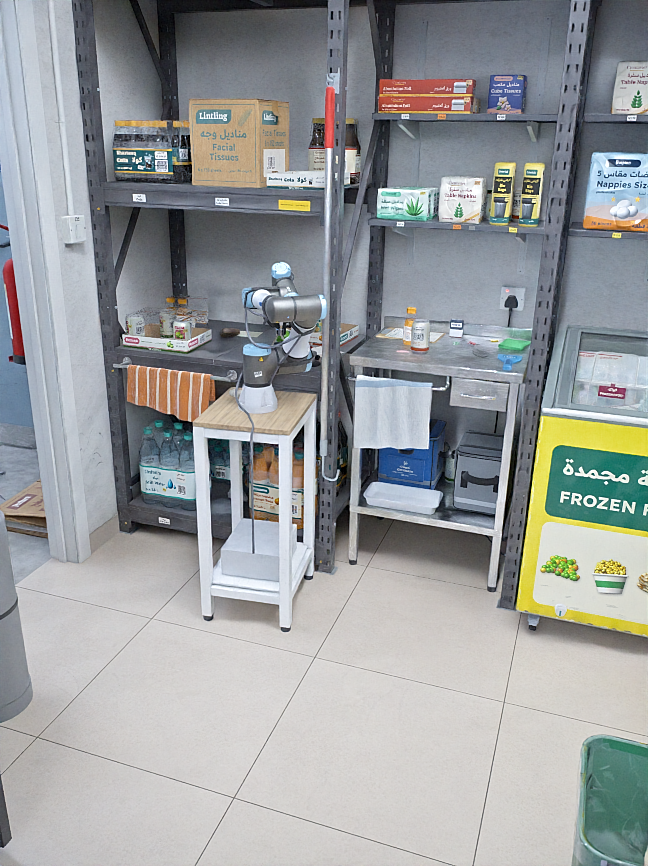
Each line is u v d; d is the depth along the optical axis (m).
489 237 2.893
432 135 2.838
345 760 2.053
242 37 2.948
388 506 2.875
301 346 2.401
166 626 2.601
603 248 2.773
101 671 2.378
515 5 2.608
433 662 2.445
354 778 1.996
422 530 3.270
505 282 2.929
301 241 3.146
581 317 2.879
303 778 1.993
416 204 2.671
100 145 2.669
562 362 2.518
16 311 2.766
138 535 3.189
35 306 2.617
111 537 3.161
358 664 2.429
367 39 2.801
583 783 1.326
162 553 3.055
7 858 1.759
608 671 2.417
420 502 2.925
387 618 2.665
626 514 2.321
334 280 2.526
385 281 3.084
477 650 2.506
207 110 2.514
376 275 3.076
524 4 2.598
